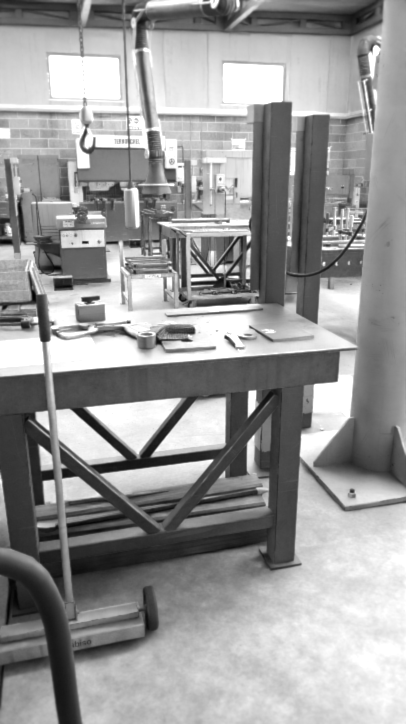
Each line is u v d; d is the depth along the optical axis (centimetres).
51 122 1213.9
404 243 228.6
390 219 227.8
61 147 1233.8
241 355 169.6
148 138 572.7
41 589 36.8
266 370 176.8
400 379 247.3
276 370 177.7
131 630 164.5
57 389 161.4
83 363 162.8
